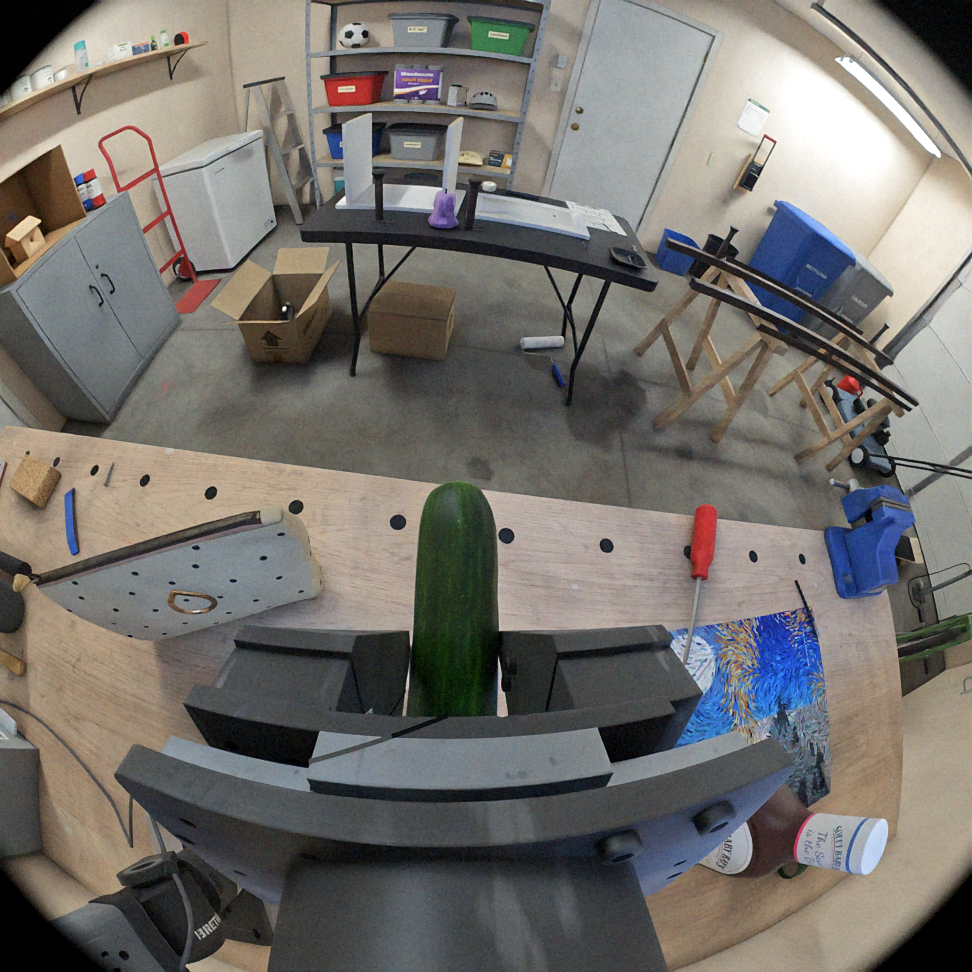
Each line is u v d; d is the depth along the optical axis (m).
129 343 1.309
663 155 2.059
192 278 1.875
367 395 1.578
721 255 1.273
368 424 1.506
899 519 0.371
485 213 1.092
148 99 0.880
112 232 0.944
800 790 0.281
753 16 0.807
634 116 1.828
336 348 1.697
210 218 1.575
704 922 0.195
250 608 0.287
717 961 0.149
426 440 1.507
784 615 0.404
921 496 1.785
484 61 1.580
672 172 2.168
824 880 0.197
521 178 2.425
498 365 1.777
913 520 0.380
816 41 0.737
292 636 0.063
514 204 1.176
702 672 0.358
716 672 0.359
